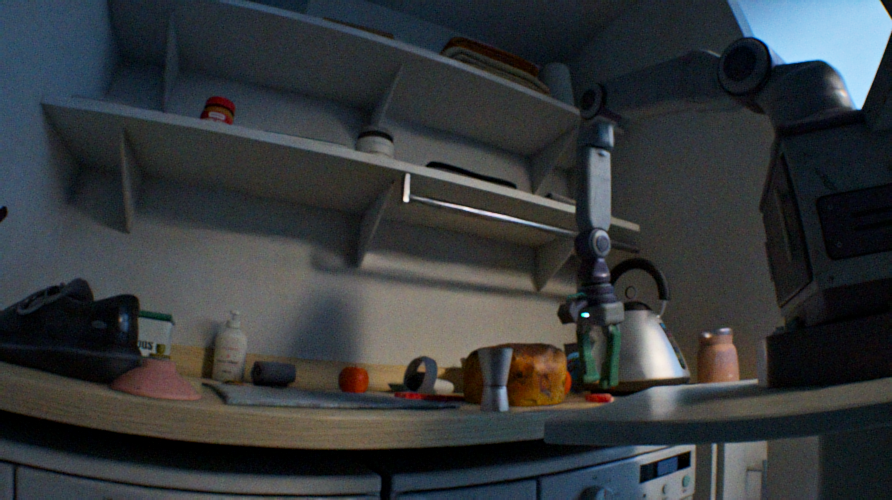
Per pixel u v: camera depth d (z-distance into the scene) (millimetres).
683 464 632
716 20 984
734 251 910
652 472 594
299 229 1069
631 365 710
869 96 216
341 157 845
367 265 1126
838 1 1467
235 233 993
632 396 379
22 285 626
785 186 290
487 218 978
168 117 702
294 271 1036
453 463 503
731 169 939
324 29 918
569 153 1448
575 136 1340
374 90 1152
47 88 601
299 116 1148
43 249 709
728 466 631
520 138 1374
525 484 494
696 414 177
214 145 788
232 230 991
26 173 593
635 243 1221
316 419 370
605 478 550
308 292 1038
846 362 214
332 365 999
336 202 1070
